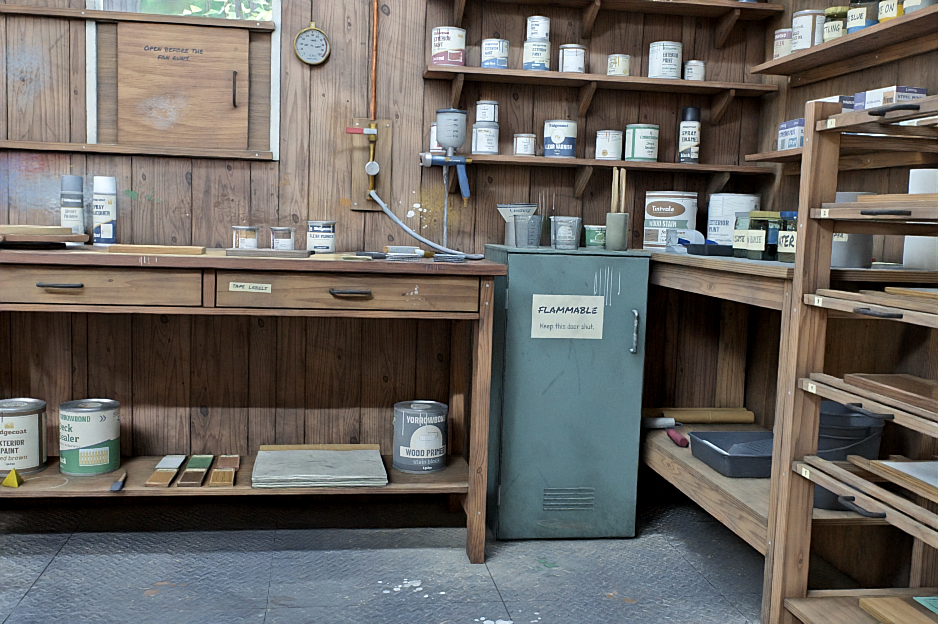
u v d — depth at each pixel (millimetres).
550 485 2859
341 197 3087
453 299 2581
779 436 2096
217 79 2974
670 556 2788
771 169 3120
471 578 2563
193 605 2325
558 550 2806
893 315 1631
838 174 2758
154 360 3053
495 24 3102
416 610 2341
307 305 2523
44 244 2574
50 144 2908
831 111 1940
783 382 2082
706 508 2486
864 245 2109
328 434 3164
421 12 3062
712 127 3251
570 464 2861
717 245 2637
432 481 2782
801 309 1977
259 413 3122
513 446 2828
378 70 3061
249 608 2319
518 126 3149
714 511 2435
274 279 2503
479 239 3170
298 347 3118
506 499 2843
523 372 2808
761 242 2395
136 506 3083
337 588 2462
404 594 2438
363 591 2449
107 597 2355
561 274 2794
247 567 2586
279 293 2509
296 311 2522
